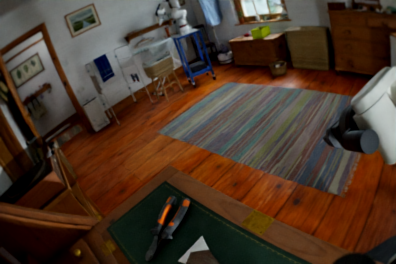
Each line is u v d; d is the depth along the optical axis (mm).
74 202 814
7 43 2136
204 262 413
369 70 2130
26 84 3480
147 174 2055
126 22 3464
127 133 2953
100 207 1837
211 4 3660
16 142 1696
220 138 2173
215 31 4304
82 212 846
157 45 3410
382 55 1871
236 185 1617
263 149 1844
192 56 4613
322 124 1848
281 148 1779
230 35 4107
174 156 2168
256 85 2958
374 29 1769
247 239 441
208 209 547
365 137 245
